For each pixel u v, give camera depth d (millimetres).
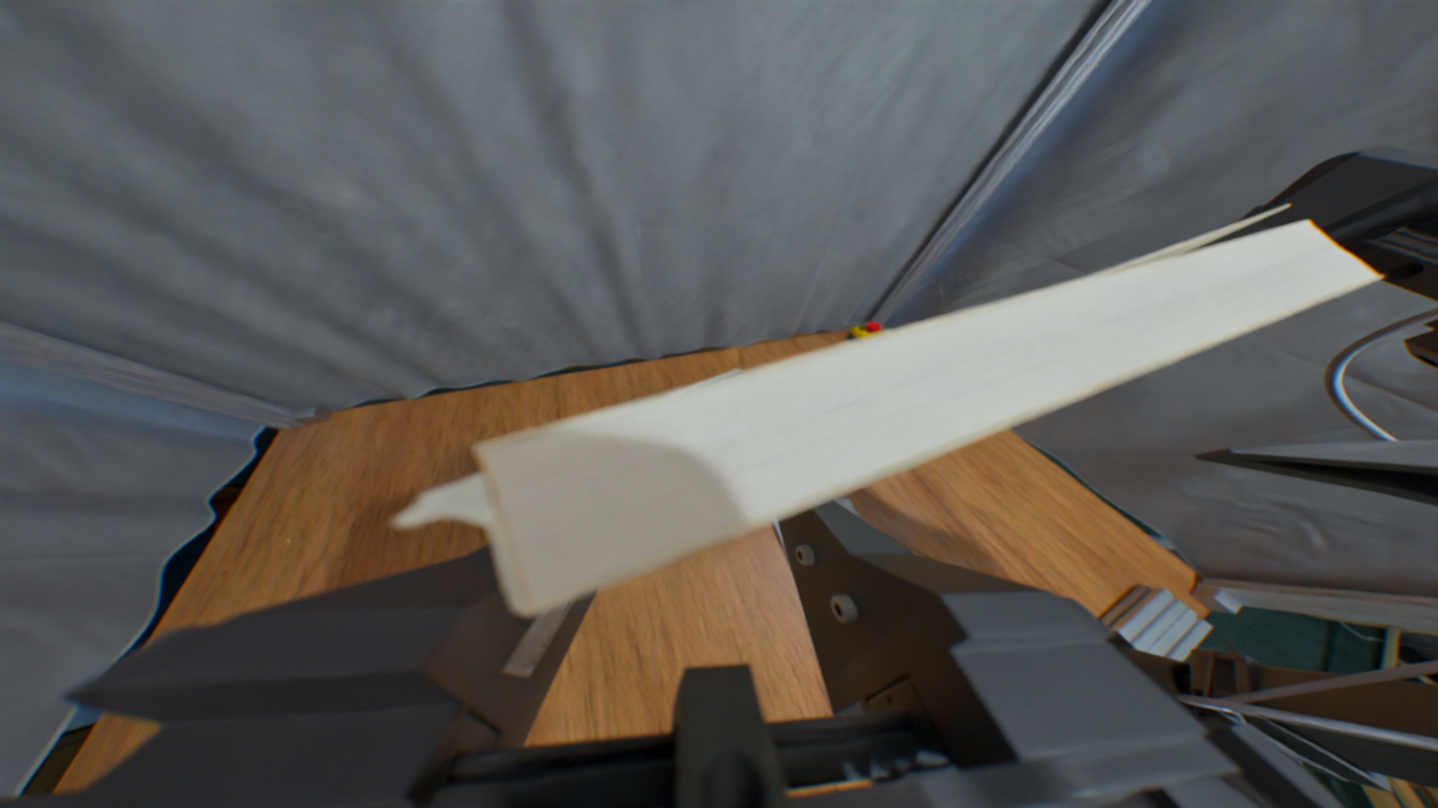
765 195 408
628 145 317
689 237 439
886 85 339
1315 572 365
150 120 215
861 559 59
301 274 323
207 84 205
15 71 186
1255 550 407
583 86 268
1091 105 399
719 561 396
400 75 233
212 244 279
